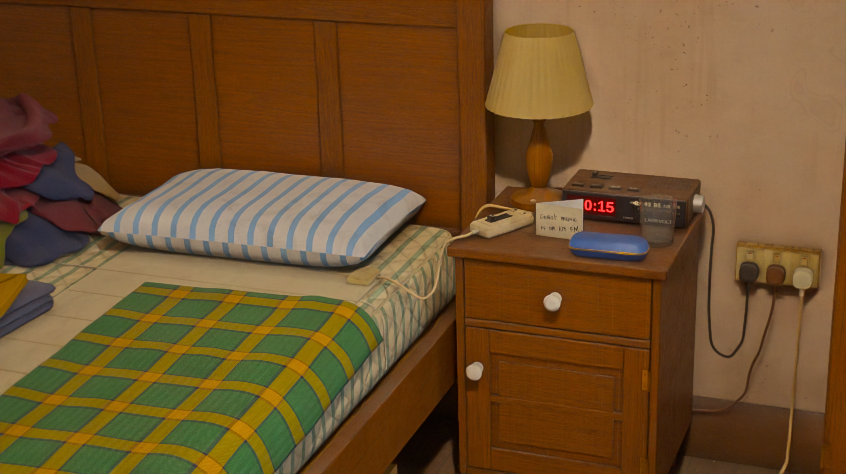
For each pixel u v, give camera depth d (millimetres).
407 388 3005
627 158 3278
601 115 3266
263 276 3084
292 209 3151
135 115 3612
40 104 3702
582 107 3101
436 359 3156
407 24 3262
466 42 3208
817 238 3186
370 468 2855
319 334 2790
